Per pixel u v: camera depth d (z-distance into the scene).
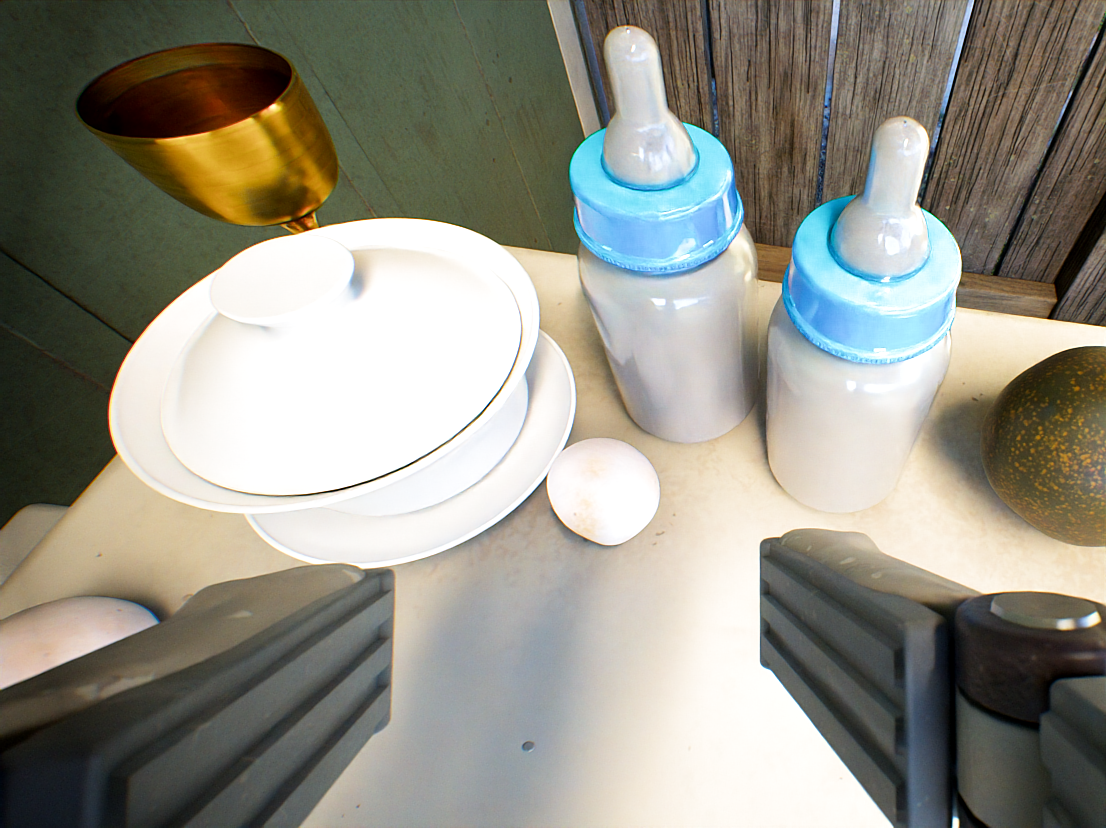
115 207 0.276
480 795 0.159
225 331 0.145
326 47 0.374
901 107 0.741
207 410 0.139
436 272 0.167
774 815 0.162
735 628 0.188
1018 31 0.657
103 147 0.269
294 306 0.134
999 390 0.251
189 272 0.311
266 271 0.140
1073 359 0.177
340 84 0.387
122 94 0.172
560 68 0.669
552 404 0.207
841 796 0.166
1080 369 0.172
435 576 0.189
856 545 0.064
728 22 0.678
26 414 0.254
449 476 0.168
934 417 0.241
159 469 0.138
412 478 0.154
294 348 0.142
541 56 0.626
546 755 0.165
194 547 0.187
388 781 0.159
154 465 0.138
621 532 0.182
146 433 0.143
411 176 0.461
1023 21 0.649
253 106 0.195
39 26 0.243
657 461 0.218
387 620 0.056
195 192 0.169
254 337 0.143
